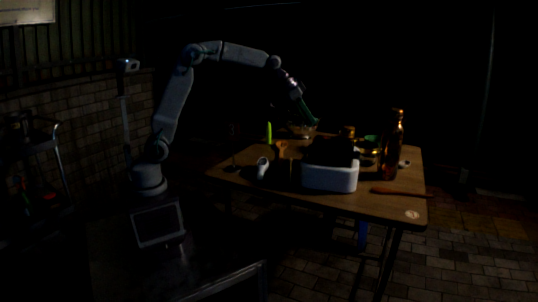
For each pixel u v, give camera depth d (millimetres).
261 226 1910
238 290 1238
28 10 1140
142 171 741
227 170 1026
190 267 775
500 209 1961
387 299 1252
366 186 921
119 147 1973
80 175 1673
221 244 892
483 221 1826
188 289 690
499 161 3016
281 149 1226
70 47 1543
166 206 762
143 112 2147
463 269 1379
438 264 1455
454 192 2314
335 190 874
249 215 2043
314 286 1377
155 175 772
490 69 1778
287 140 1393
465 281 1284
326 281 1408
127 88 1956
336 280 1414
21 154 862
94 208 1804
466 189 2138
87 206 1747
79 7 1520
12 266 1038
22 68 1230
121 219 984
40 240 1282
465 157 3167
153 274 729
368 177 989
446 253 1541
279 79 823
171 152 3271
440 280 1327
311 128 1377
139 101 2092
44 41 1338
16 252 1124
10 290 886
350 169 850
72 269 1145
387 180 960
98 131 1777
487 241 1592
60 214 1059
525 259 1338
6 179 1162
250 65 785
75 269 1133
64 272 1111
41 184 1290
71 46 1543
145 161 753
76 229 1658
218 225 996
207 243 892
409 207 782
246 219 1994
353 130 1149
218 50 735
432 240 1685
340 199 841
